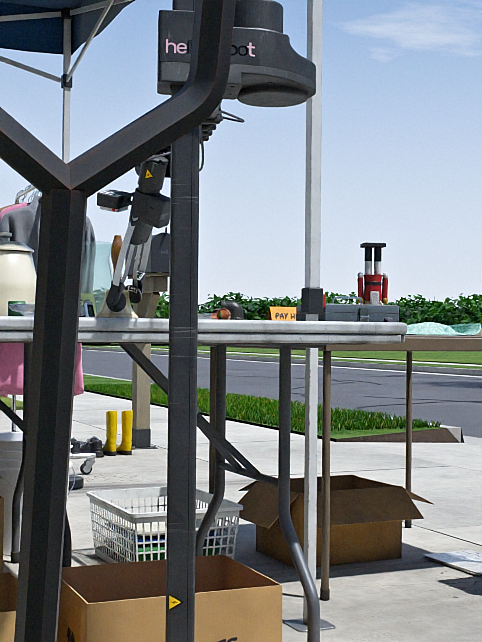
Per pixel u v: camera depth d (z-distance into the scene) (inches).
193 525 54.12
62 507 16.25
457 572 122.11
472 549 135.34
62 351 15.66
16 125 14.86
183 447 54.09
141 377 249.64
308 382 99.32
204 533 100.05
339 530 125.60
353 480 139.76
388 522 128.79
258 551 132.56
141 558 117.28
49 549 16.23
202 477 200.32
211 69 15.79
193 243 54.30
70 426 16.17
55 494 16.10
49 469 15.96
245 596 75.42
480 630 98.16
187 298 54.22
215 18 15.66
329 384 109.02
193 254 54.29
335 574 120.47
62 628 77.20
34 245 202.59
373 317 116.68
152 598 72.56
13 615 68.69
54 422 15.83
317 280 99.43
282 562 126.52
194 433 54.19
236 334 74.25
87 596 82.19
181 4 54.41
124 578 83.42
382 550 128.37
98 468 212.02
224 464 95.38
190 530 54.07
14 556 124.48
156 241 236.89
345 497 124.74
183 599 53.98
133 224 72.98
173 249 54.21
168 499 54.08
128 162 15.60
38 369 15.73
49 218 15.30
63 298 15.49
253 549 133.97
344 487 139.16
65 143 185.77
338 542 125.52
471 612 104.52
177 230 54.22
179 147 54.29
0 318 67.18
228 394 437.04
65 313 15.56
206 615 74.17
